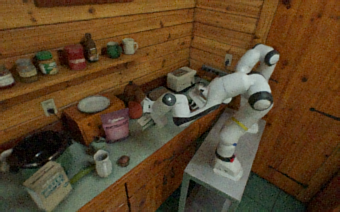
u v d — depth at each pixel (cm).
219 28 181.1
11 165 90.6
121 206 122.7
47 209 87.3
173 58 197.7
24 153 103.9
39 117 120.9
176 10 171.6
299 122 166.7
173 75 179.2
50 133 109.5
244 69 130.7
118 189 111.6
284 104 168.7
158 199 166.0
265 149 200.8
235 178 125.5
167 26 172.3
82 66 113.2
